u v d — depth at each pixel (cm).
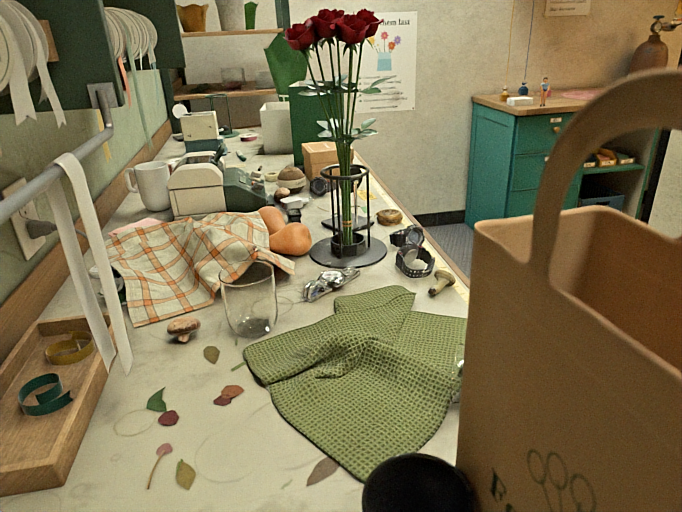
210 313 80.0
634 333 32.9
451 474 39.8
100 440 55.9
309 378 61.2
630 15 307.1
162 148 196.0
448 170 329.3
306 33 77.4
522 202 284.2
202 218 115.1
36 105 59.7
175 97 219.8
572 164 21.9
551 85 317.1
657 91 17.1
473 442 36.9
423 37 290.0
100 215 116.1
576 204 291.1
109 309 50.8
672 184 162.7
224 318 78.5
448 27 290.2
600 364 21.9
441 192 335.3
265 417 58.1
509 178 278.1
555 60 310.6
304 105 150.9
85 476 51.4
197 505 47.7
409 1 280.2
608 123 19.5
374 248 99.2
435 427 54.9
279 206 126.6
